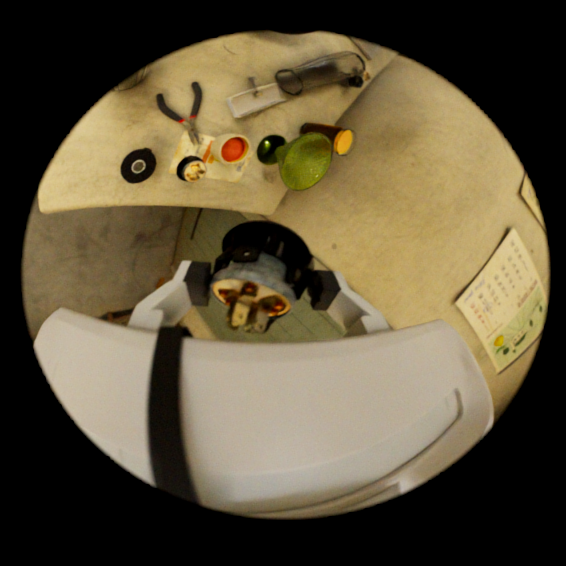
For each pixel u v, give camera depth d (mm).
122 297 1070
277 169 369
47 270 324
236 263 78
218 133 204
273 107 208
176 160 196
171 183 225
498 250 206
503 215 173
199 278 67
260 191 397
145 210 816
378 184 401
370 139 364
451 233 305
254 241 83
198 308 1151
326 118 294
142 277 1153
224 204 355
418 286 390
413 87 173
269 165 344
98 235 618
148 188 197
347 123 382
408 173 337
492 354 213
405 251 400
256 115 209
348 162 432
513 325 166
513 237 156
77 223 437
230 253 93
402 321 428
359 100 317
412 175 332
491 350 219
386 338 50
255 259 74
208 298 78
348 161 431
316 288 86
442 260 335
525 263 134
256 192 391
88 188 106
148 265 1135
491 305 234
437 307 358
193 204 297
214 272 92
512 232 155
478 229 245
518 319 153
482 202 215
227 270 70
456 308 319
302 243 88
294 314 657
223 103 154
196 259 1035
